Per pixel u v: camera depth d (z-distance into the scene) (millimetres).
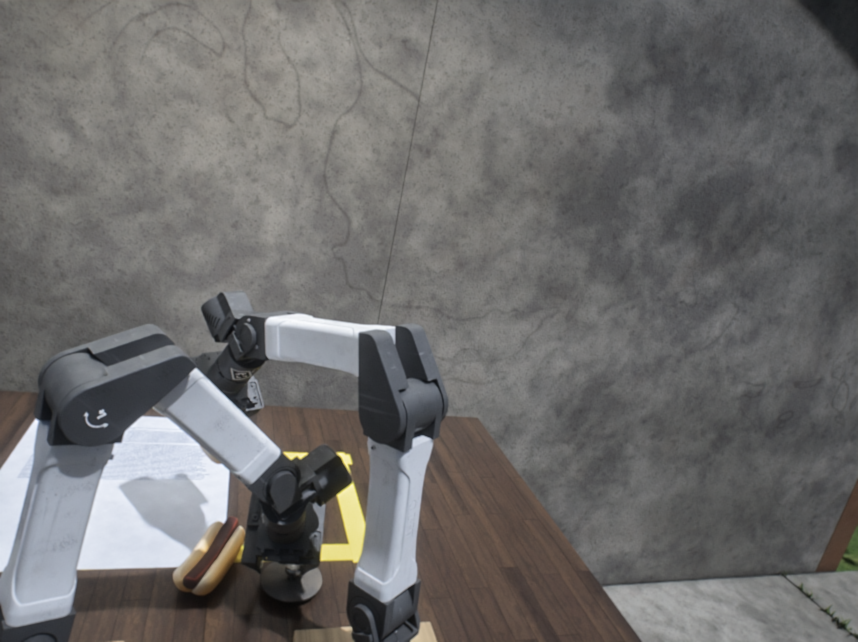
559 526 2155
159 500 1056
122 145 1357
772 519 2503
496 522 1198
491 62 1540
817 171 1969
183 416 629
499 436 1943
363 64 1451
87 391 535
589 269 1834
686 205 1862
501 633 920
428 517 1168
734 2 1685
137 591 858
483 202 1660
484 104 1570
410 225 1619
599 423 2050
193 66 1347
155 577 889
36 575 583
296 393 1683
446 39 1489
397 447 661
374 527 710
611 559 2293
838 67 1859
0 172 1306
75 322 1451
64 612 607
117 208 1396
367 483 1238
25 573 576
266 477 722
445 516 1183
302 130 1459
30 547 572
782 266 2060
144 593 857
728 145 1835
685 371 2088
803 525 2579
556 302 1838
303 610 885
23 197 1334
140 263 1450
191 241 1468
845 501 2611
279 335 771
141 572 893
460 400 1852
